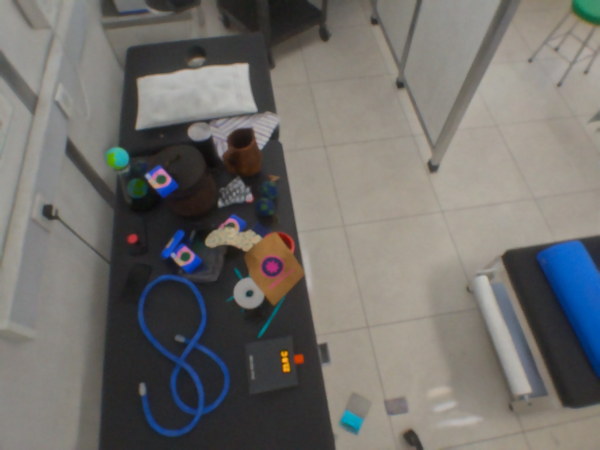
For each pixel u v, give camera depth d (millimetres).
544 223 2222
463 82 1849
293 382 1138
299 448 1071
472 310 1982
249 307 1219
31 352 1007
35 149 1100
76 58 1408
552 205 2279
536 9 3181
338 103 2654
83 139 1489
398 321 1956
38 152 1095
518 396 1690
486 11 1586
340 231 2193
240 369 1169
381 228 2203
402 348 1893
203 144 1376
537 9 3181
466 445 1696
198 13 2395
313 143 2489
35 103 1182
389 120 2584
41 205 1052
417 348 1893
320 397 1134
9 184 1015
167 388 1142
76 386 1195
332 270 2083
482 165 2413
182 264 1265
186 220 1410
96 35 1751
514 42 2974
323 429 1094
